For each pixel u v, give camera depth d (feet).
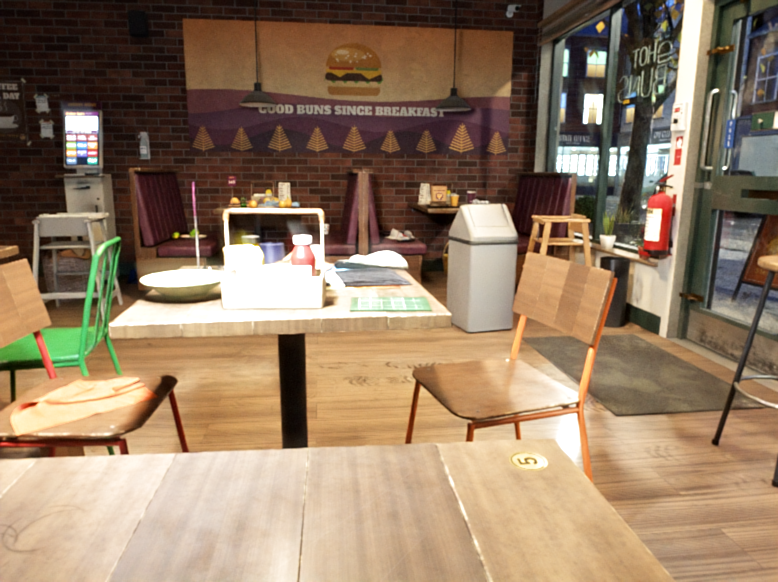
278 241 18.893
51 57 16.866
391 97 18.362
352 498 1.652
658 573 1.341
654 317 12.128
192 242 15.314
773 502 5.817
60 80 17.031
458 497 1.663
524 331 12.246
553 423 7.699
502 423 4.616
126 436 7.194
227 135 17.978
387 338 11.640
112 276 6.878
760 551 5.044
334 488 1.704
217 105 17.750
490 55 18.470
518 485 1.728
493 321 12.103
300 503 1.624
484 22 18.228
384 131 18.564
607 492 6.013
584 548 1.433
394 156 18.779
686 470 6.467
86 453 6.739
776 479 6.101
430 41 18.143
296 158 18.399
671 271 11.576
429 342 11.387
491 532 1.498
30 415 4.406
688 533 5.311
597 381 9.239
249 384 9.032
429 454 1.918
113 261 6.579
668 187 11.621
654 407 8.204
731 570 4.799
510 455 1.912
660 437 7.293
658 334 12.025
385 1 17.721
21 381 9.031
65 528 1.490
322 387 8.937
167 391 4.948
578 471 1.812
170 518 1.544
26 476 1.743
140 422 4.325
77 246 12.708
